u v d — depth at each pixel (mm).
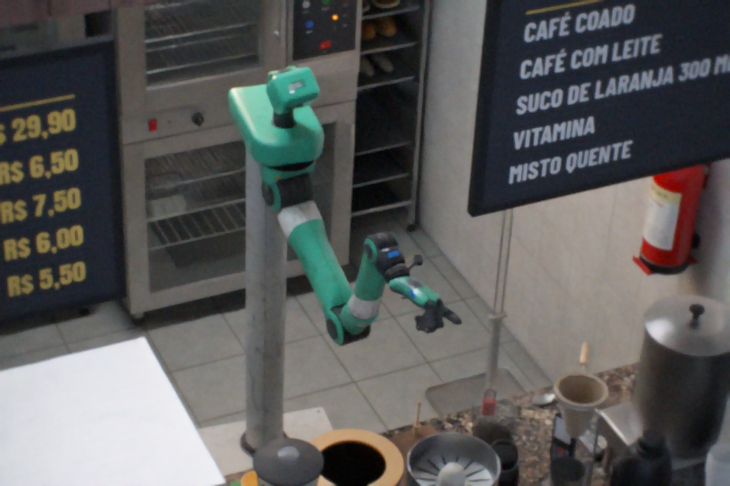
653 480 3855
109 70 2755
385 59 6631
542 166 3280
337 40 5956
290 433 5499
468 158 6473
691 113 3372
